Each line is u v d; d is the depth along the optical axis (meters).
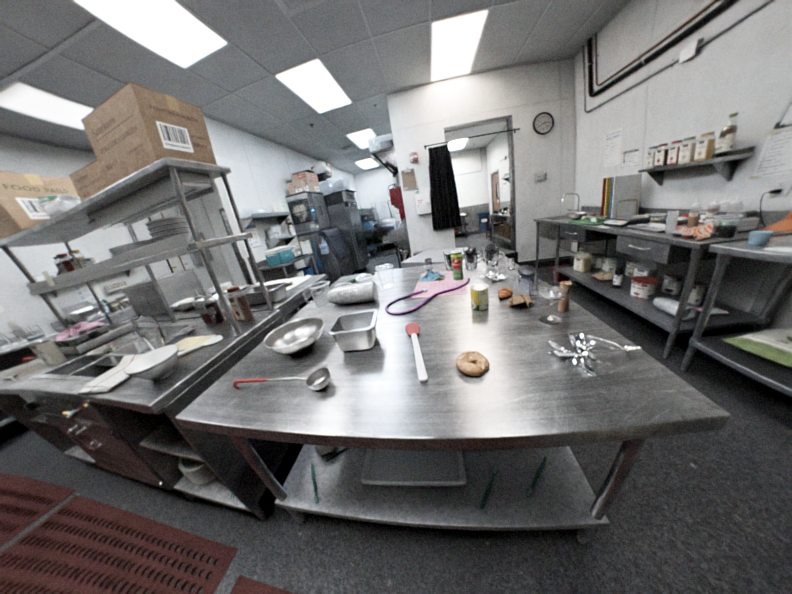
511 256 3.396
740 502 0.685
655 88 1.706
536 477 0.779
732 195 1.323
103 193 0.807
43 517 1.030
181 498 1.068
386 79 2.759
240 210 3.146
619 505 0.772
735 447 0.829
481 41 2.227
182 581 0.732
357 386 0.626
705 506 0.694
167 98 0.757
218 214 4.259
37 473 1.293
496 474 0.833
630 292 1.908
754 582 0.558
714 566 0.583
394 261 6.348
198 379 0.773
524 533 0.776
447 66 2.657
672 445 0.911
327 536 0.877
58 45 1.287
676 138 1.631
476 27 2.002
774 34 1.096
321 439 0.496
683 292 1.234
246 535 0.894
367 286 1.197
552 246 3.613
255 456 0.759
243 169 3.243
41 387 0.798
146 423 0.923
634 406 0.399
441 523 0.711
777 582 0.558
